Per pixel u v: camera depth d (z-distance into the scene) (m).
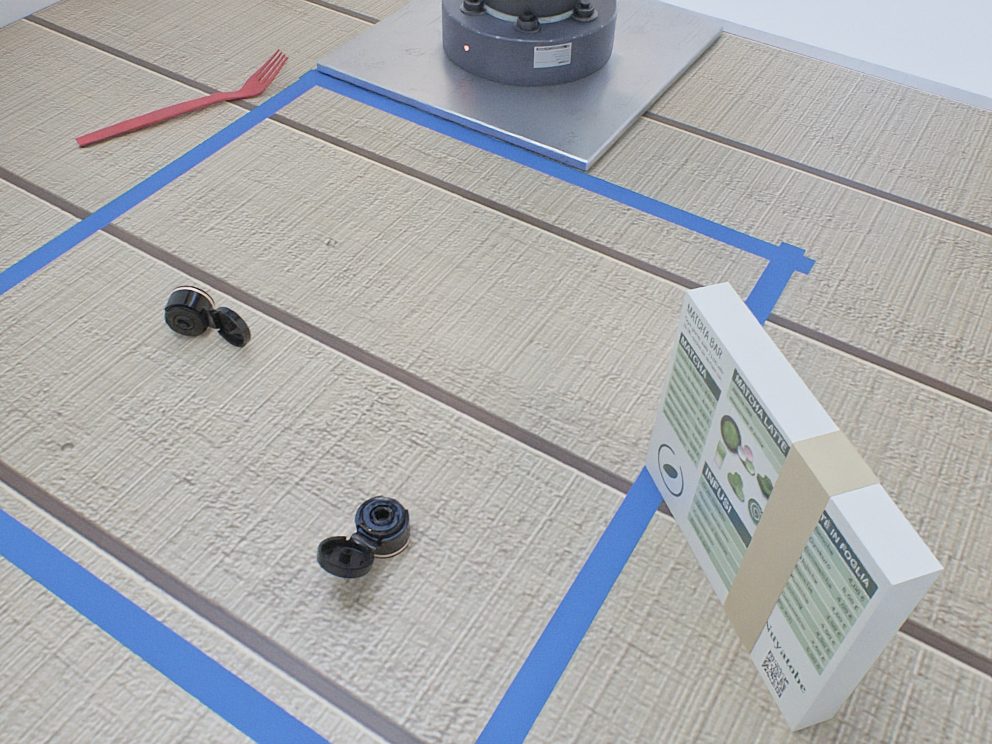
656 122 0.836
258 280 0.675
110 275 0.675
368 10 0.970
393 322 0.649
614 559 0.521
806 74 0.902
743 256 0.708
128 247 0.697
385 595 0.502
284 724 0.453
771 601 0.445
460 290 0.674
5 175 0.755
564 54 0.832
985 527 0.543
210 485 0.549
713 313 0.449
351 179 0.764
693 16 0.987
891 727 0.460
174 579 0.506
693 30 0.933
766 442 0.417
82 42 0.909
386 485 0.553
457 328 0.646
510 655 0.480
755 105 0.860
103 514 0.533
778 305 0.671
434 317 0.653
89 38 0.914
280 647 0.480
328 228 0.719
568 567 0.517
